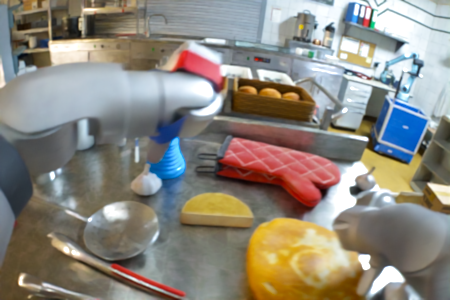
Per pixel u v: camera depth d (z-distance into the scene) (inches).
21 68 37.45
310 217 19.95
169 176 22.29
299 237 15.90
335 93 114.34
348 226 10.86
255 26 125.64
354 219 10.40
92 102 6.18
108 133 6.90
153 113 7.57
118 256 14.05
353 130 129.19
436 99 114.93
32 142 5.22
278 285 12.37
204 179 23.01
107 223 16.77
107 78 6.61
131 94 7.05
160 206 19.32
